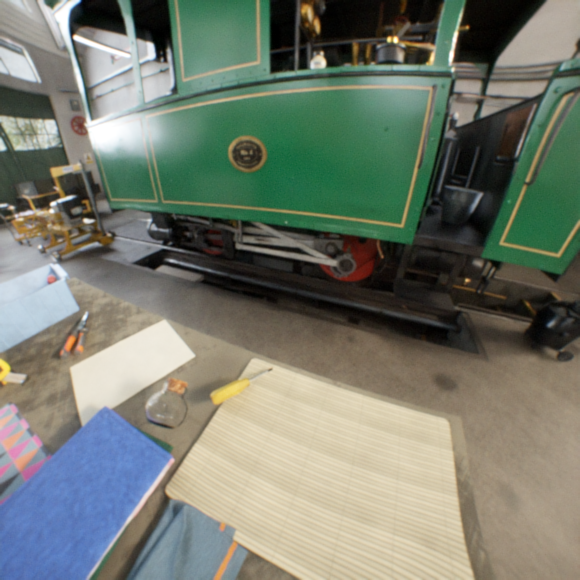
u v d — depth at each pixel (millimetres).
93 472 291
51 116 5918
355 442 383
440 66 810
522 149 839
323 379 512
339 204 1349
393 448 368
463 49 2039
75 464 296
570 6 2450
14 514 239
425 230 1352
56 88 5625
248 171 1465
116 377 492
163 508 285
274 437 394
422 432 389
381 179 1183
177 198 1848
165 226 2589
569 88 679
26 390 428
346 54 2522
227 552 242
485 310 1987
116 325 657
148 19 1823
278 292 2874
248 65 1121
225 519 278
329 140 1186
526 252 1028
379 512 283
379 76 935
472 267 1436
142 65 5359
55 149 6342
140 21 1833
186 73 1266
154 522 267
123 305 750
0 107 4854
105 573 219
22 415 377
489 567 224
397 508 285
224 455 362
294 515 286
